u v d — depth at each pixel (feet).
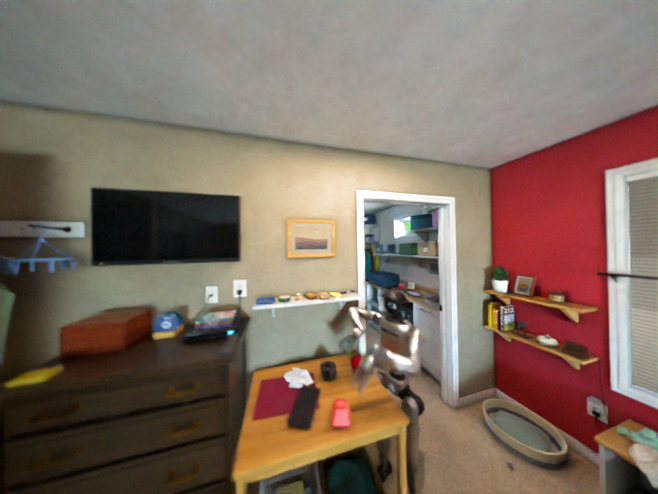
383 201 5.201
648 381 3.566
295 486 3.552
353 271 4.791
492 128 4.018
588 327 4.225
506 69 2.677
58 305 3.270
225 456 2.637
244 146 4.117
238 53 2.401
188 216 3.428
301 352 4.409
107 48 2.318
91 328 2.697
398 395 3.542
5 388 2.043
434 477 3.943
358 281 4.773
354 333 3.550
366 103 3.267
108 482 2.274
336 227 4.678
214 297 3.910
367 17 2.047
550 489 3.721
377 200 5.080
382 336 3.756
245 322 3.788
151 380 2.410
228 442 2.701
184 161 3.806
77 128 3.363
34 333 3.184
